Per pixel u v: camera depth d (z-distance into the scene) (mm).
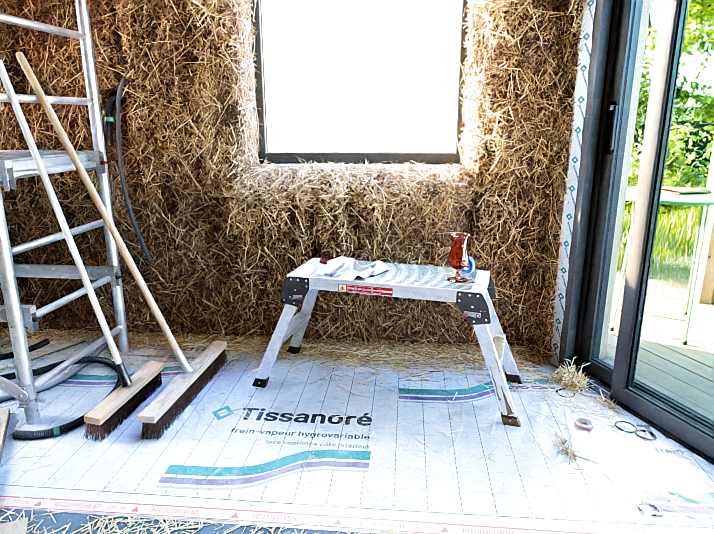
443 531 1516
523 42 2270
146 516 1574
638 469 1783
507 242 2514
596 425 2038
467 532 1512
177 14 2372
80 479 1741
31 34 2474
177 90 2417
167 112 2460
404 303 2655
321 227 2550
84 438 1964
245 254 2617
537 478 1740
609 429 2011
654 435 1960
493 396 2252
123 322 2639
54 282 2824
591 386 2308
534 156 2393
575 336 2462
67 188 2678
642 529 1524
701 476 1747
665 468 1788
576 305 2418
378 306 2671
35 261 2770
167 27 2357
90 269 2534
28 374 2009
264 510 1601
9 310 1931
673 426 1953
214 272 2690
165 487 1702
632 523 1547
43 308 2101
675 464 1808
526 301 2594
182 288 2748
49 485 1713
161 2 2360
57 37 2470
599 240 2308
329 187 2530
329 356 2634
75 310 2844
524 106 2345
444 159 2635
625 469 1784
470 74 2448
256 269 2671
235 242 2633
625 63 2107
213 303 2743
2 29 2465
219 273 2713
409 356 2614
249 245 2621
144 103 2486
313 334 2726
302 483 1716
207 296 2718
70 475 1761
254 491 1683
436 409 2153
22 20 1937
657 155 1923
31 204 2716
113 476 1755
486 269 2580
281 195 2516
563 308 2431
